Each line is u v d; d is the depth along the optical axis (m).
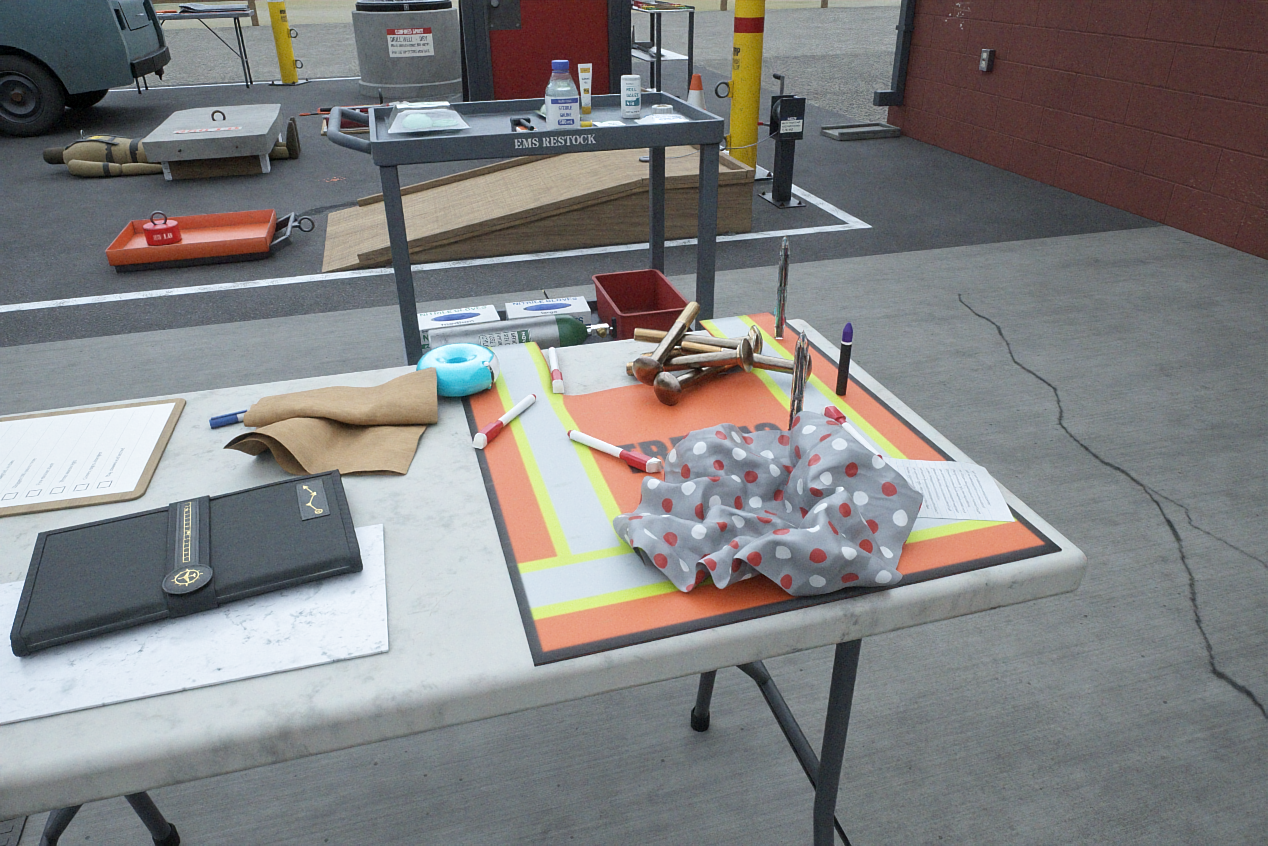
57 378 2.847
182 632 0.691
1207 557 1.947
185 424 1.004
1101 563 1.934
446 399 1.052
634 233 4.064
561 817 1.385
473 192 4.417
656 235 2.649
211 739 0.605
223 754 0.611
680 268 3.744
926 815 1.379
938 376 2.782
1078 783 1.427
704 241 2.222
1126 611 1.794
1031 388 2.700
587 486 0.874
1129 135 4.388
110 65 6.648
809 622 0.710
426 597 0.730
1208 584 1.865
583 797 1.417
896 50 6.129
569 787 1.434
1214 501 2.143
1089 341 3.014
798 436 0.841
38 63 6.584
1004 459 2.330
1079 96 4.668
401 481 0.890
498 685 0.652
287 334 3.151
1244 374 2.771
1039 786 1.423
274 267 3.825
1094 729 1.525
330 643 0.679
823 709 1.575
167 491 0.879
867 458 0.786
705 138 2.087
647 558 0.770
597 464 0.910
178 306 3.417
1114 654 1.686
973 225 4.272
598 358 1.151
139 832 1.366
